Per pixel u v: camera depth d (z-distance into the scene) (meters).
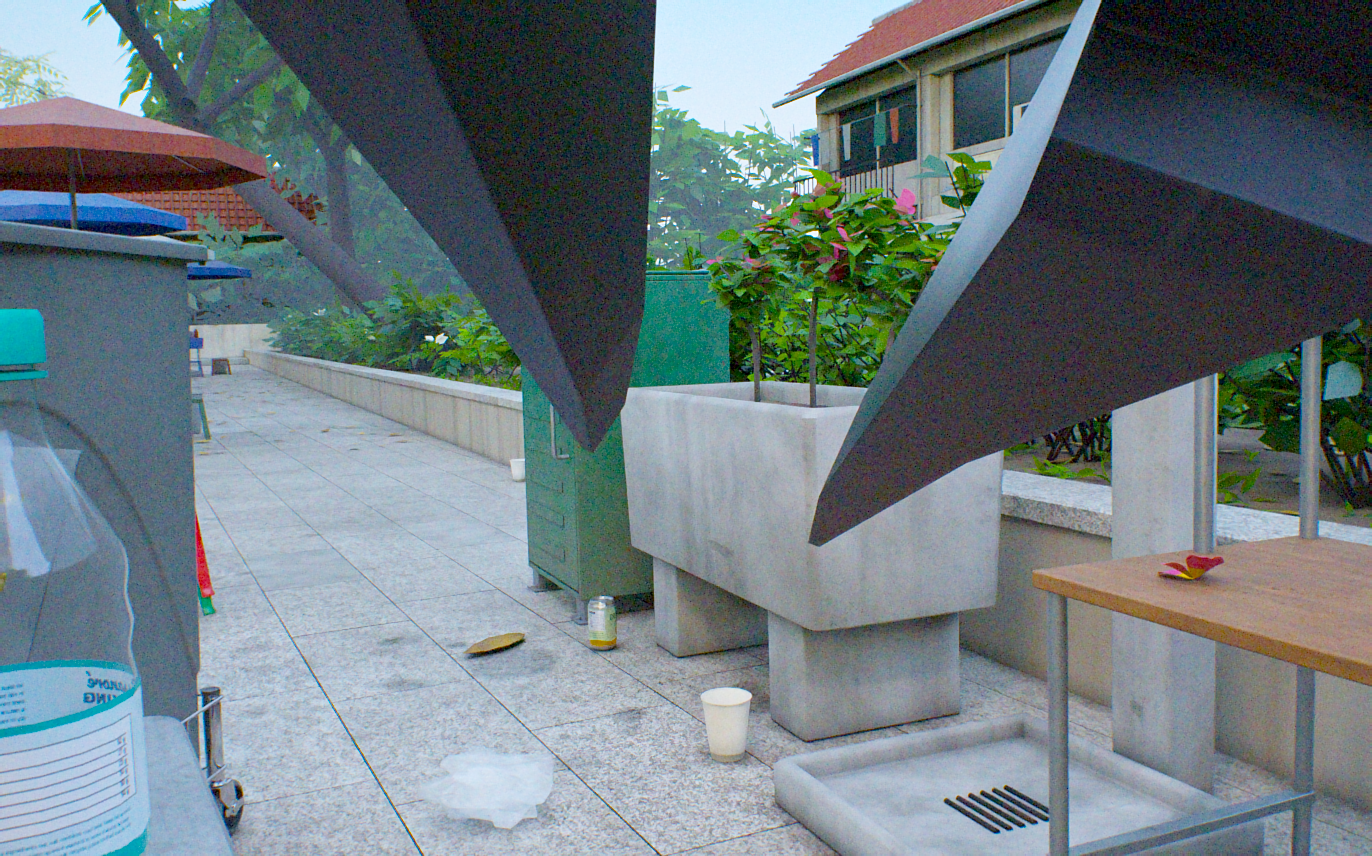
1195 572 1.262
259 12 0.097
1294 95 0.082
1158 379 0.088
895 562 2.051
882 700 2.171
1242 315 0.078
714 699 2.087
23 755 0.287
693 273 3.062
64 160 8.724
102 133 6.997
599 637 2.731
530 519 3.381
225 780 1.780
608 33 0.121
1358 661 0.969
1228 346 0.081
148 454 1.580
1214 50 0.084
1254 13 0.081
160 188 9.098
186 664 1.695
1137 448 1.790
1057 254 0.080
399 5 0.088
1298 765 1.510
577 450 2.950
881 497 0.126
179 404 1.665
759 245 2.703
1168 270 0.077
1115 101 0.078
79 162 8.837
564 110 0.116
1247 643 1.073
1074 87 0.079
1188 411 1.743
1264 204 0.072
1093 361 0.089
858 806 1.751
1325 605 1.149
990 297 0.088
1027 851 1.593
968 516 2.104
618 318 0.143
